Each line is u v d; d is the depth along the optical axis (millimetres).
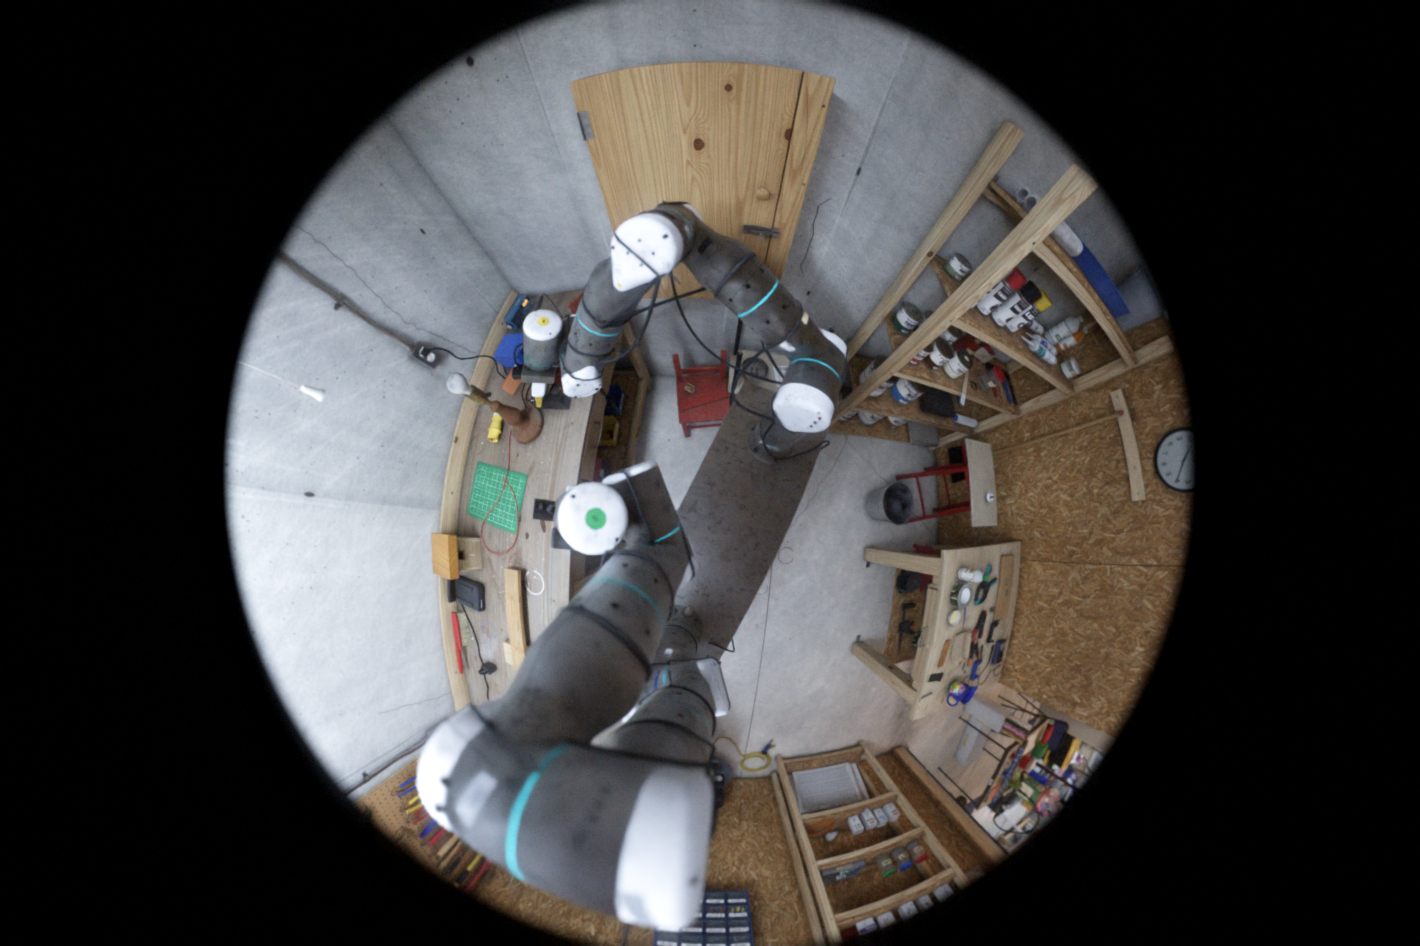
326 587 209
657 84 156
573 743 103
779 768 1191
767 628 1553
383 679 297
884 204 472
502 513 786
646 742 143
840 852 481
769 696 1452
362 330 286
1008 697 1253
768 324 406
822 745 1340
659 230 242
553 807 51
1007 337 510
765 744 1361
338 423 274
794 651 1519
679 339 1420
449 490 734
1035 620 639
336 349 223
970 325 524
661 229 242
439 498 696
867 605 1570
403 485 527
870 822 575
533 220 579
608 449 1534
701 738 176
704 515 820
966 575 789
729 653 1520
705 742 174
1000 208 275
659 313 1200
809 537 1662
